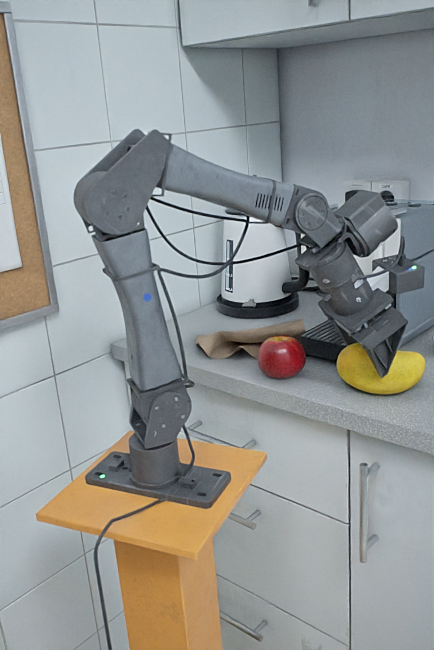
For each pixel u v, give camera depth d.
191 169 0.741
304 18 1.097
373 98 1.415
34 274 1.118
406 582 0.993
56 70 1.099
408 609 1.006
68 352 1.216
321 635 1.158
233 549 1.254
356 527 1.027
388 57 1.367
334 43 1.437
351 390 0.999
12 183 1.058
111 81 1.187
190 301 1.445
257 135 1.524
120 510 0.816
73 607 1.333
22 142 1.059
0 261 1.062
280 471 1.104
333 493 1.039
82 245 1.199
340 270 0.860
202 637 0.926
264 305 1.355
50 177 1.124
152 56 1.249
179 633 0.882
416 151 1.386
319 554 1.101
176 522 0.785
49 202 1.131
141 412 0.809
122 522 0.792
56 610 1.299
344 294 0.880
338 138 1.499
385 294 0.892
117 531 0.776
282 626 1.223
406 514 0.955
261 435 1.109
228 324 1.334
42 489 1.223
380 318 0.894
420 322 1.176
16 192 1.066
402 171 1.420
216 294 1.508
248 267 1.337
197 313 1.419
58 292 1.177
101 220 0.710
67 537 1.289
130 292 0.752
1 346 1.107
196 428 1.220
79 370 1.242
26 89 1.063
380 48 1.372
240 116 1.468
